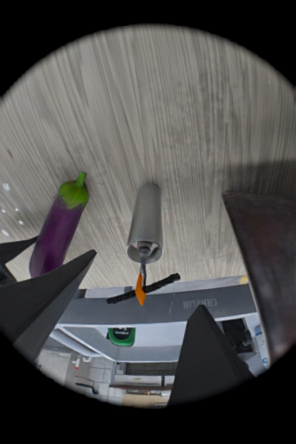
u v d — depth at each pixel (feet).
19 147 0.531
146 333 1.717
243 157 0.543
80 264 0.174
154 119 0.484
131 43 0.366
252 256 0.267
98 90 0.438
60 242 0.625
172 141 0.521
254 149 0.525
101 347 1.721
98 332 1.730
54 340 6.559
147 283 1.007
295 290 0.232
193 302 1.140
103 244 0.810
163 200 0.653
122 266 0.911
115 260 0.881
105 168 0.580
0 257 0.474
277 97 0.425
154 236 0.391
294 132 0.480
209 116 0.474
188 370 0.183
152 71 0.409
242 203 0.356
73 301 1.327
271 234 0.285
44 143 0.526
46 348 6.250
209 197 0.640
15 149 0.535
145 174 0.590
